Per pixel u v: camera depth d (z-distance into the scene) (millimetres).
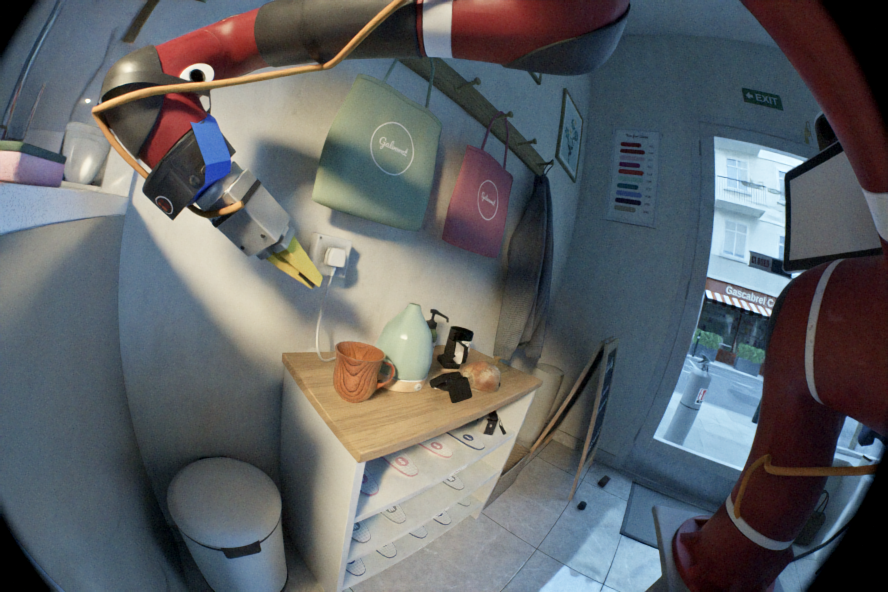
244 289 490
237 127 400
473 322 1064
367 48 210
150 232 337
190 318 420
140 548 149
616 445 1275
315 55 217
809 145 465
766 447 129
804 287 104
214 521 299
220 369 477
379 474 523
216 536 276
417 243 780
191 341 426
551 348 1667
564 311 1636
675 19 877
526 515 892
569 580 547
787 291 132
